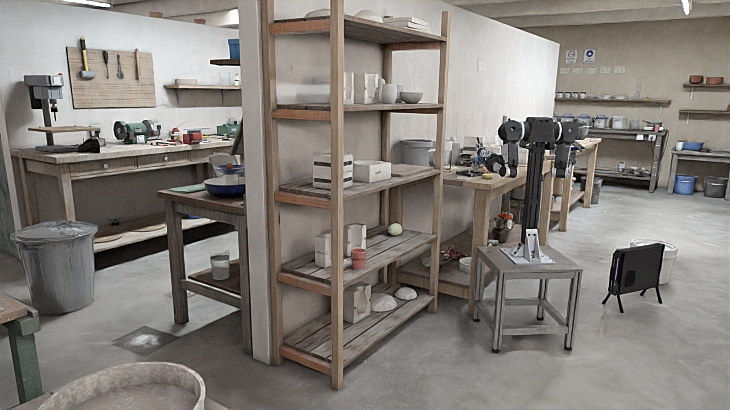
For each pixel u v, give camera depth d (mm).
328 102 2621
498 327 2639
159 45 4626
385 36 2557
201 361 2544
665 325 3012
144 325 2923
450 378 2423
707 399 2283
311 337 2560
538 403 2236
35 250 2905
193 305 3203
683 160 7325
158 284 3539
